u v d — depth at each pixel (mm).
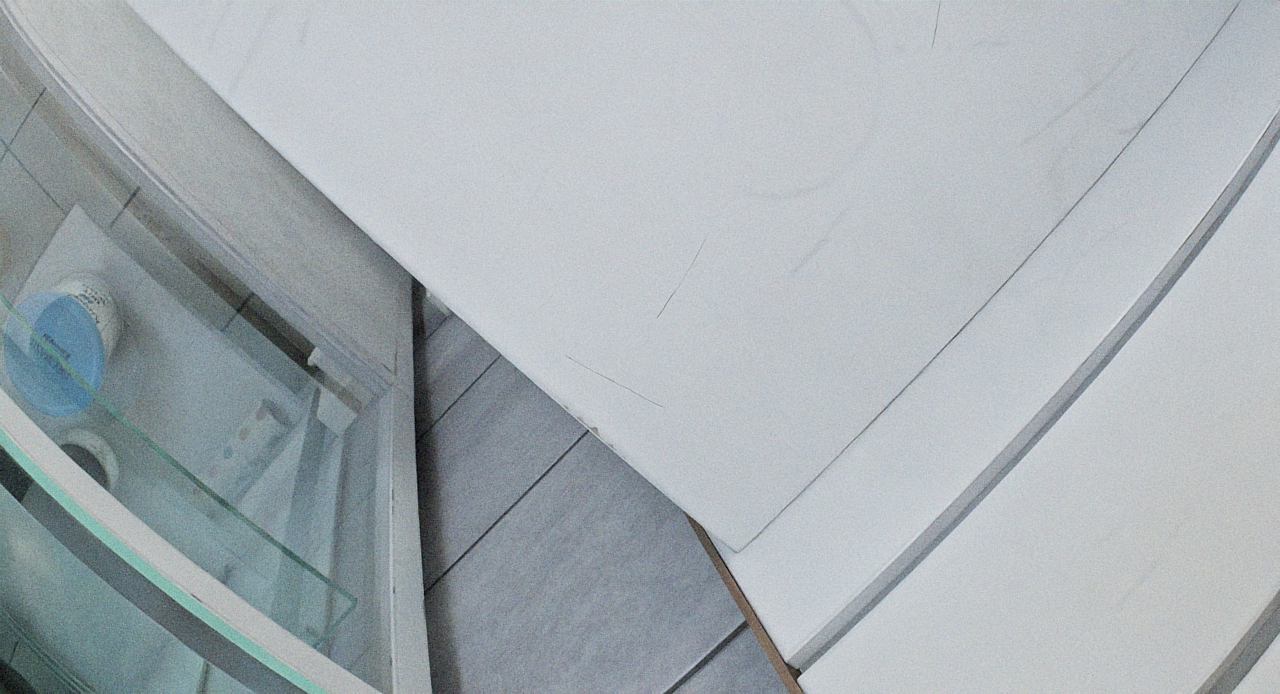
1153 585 183
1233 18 285
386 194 236
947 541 239
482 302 252
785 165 261
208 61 214
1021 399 254
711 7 242
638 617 351
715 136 254
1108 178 288
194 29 210
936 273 284
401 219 239
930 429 274
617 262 258
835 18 252
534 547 446
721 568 298
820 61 254
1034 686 189
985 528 233
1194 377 211
